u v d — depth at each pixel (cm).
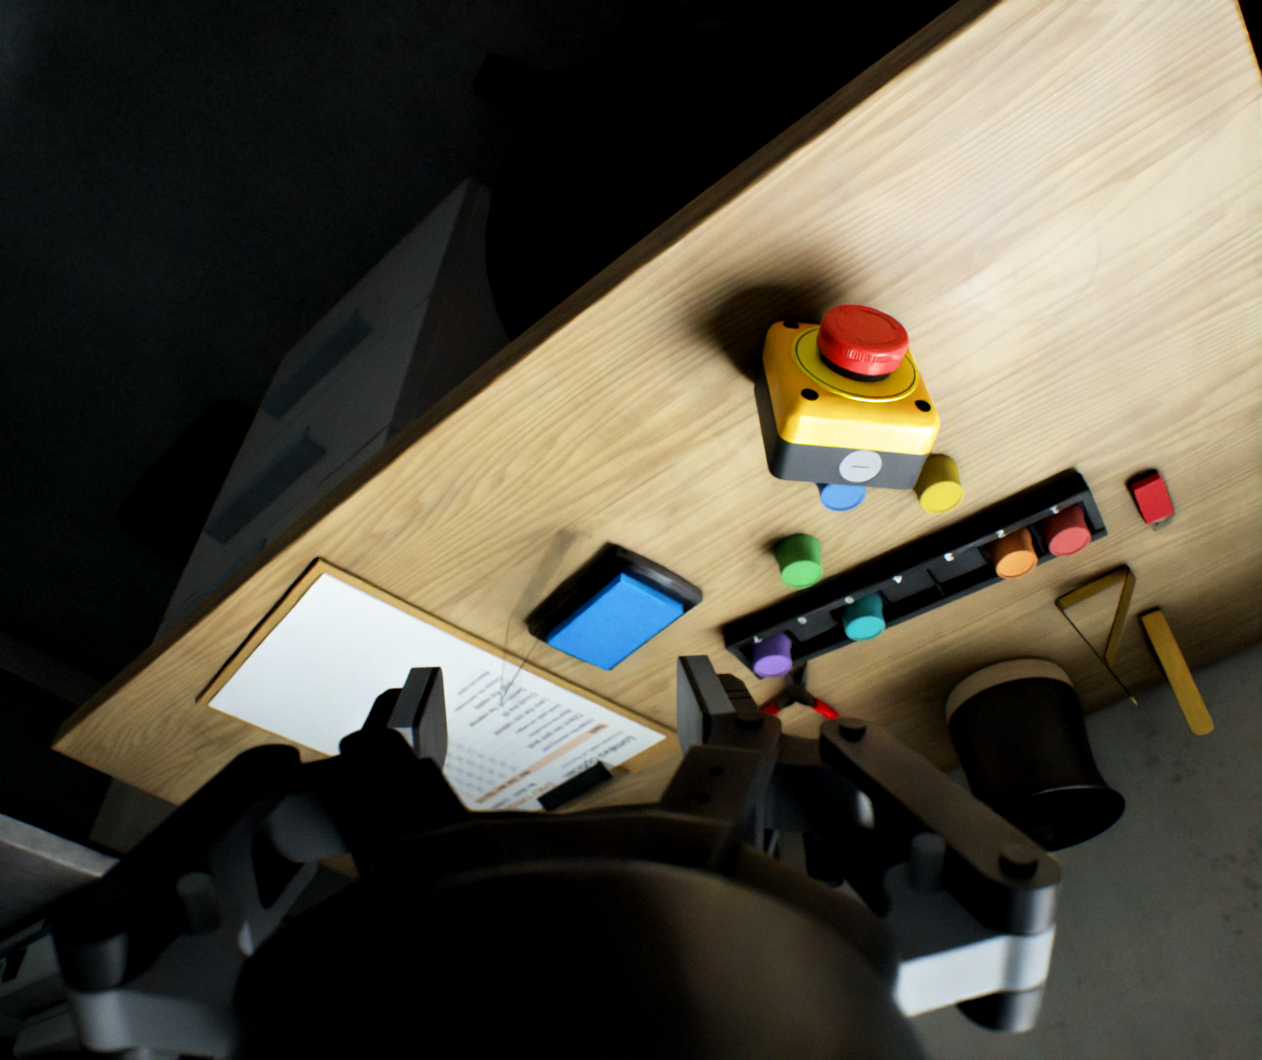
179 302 125.1
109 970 10.2
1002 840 12.1
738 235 39.6
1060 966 60.8
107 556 165.2
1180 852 59.5
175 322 127.5
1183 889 58.0
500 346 88.1
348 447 73.5
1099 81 34.0
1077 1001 58.7
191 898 11.3
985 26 32.6
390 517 52.6
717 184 40.1
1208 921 55.8
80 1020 10.3
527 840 12.8
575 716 67.1
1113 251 39.5
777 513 52.2
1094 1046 56.3
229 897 12.7
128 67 100.7
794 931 7.5
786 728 69.2
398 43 99.9
